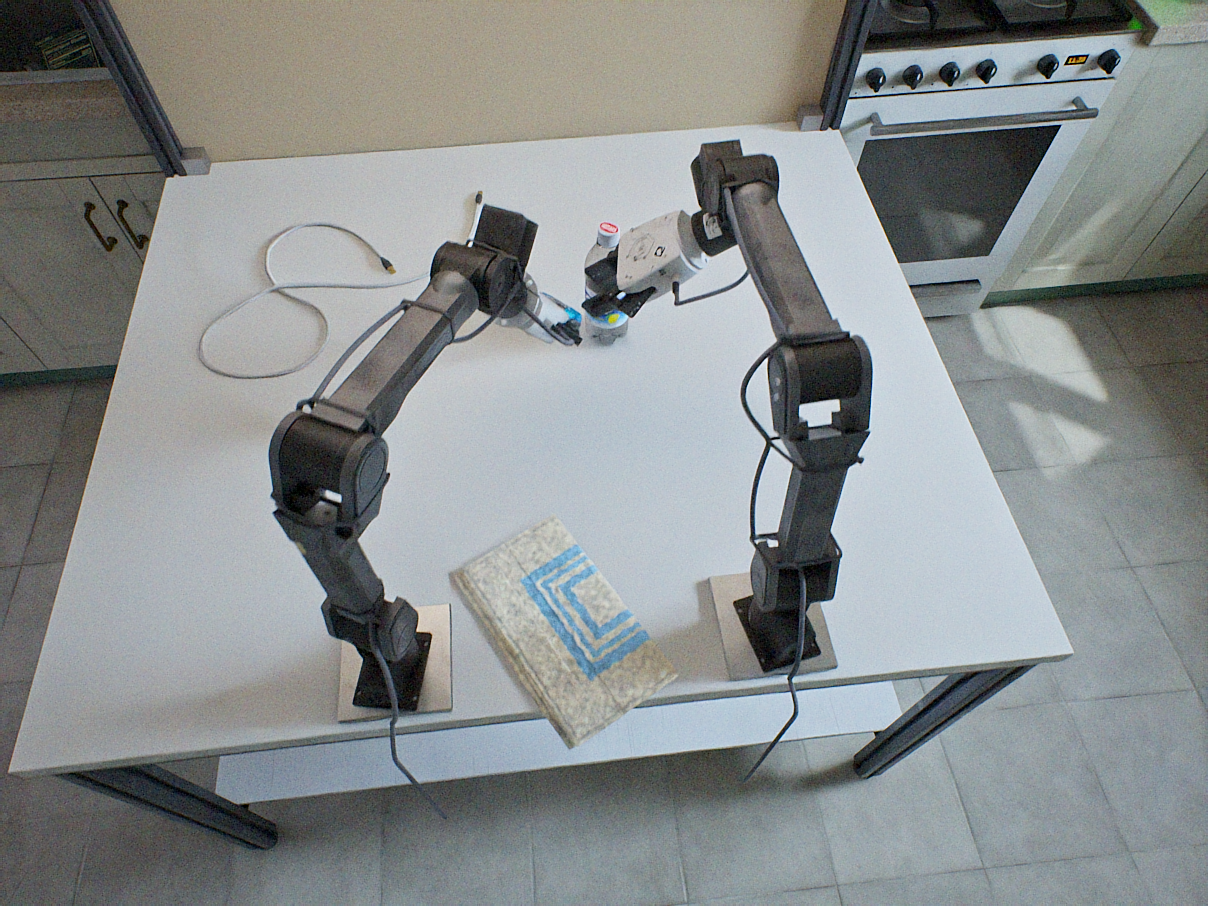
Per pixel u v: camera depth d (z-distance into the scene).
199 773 1.729
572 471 1.190
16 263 1.871
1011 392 2.271
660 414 1.245
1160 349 2.352
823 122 1.604
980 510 1.151
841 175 1.548
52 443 2.191
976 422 2.216
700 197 0.994
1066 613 1.916
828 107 1.576
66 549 2.019
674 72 1.523
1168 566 1.981
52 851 1.651
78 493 2.106
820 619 1.052
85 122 1.602
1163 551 2.003
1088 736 1.764
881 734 1.556
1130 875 1.620
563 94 1.535
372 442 0.690
